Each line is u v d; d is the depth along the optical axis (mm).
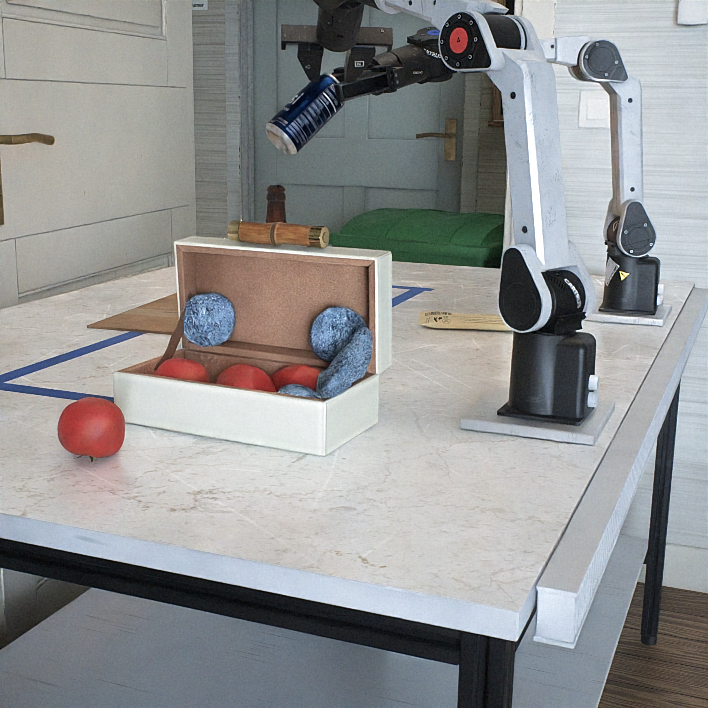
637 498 2527
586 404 1118
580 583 766
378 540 829
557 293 1094
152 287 1960
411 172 3949
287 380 1095
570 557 810
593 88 2364
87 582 868
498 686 745
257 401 1044
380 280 1097
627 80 1621
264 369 1173
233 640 1791
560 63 1652
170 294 1891
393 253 2871
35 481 948
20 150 2034
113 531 839
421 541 828
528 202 1094
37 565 885
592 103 2358
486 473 985
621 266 1706
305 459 1017
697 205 2337
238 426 1060
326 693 1634
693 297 1953
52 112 2127
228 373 1086
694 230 2351
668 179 2347
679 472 2478
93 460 1006
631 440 1100
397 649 770
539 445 1070
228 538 829
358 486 947
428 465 1005
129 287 1957
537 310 1081
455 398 1239
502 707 748
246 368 1082
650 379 1351
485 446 1064
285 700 1613
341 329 1124
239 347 1197
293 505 899
